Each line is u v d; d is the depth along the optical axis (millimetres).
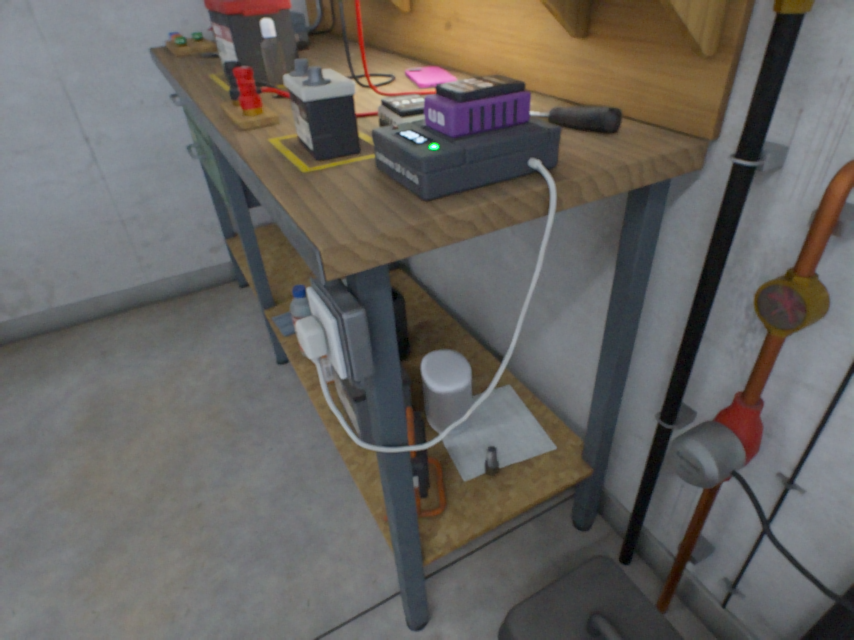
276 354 1747
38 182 1757
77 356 1870
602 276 996
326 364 1309
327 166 678
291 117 897
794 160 632
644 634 683
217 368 1780
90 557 1234
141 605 1136
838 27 552
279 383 1703
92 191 1845
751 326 755
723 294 778
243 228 1483
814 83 588
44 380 1770
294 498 1341
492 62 1044
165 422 1583
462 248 1460
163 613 1120
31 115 1662
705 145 696
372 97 990
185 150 1922
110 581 1184
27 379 1778
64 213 1838
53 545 1264
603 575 749
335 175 657
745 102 661
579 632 689
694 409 902
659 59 722
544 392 1323
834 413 690
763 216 688
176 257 2097
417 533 885
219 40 1143
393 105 754
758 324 744
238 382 1716
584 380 1156
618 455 1136
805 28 579
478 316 1510
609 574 749
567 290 1105
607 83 813
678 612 1074
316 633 1073
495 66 1040
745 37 631
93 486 1401
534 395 1280
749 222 707
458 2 1078
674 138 712
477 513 1022
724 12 623
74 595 1161
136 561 1220
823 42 568
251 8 1015
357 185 625
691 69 687
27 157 1710
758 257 712
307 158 716
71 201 1830
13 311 1913
